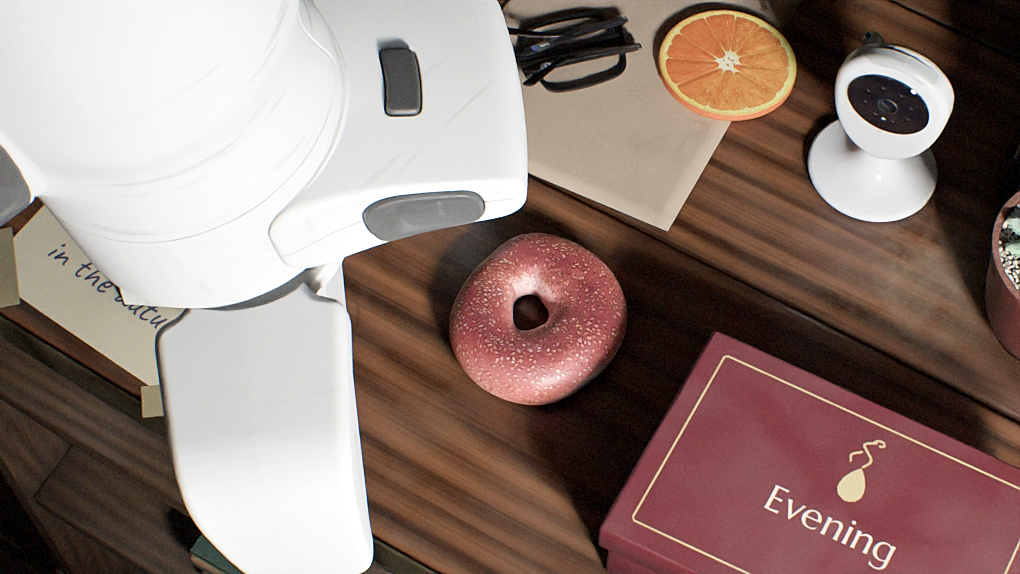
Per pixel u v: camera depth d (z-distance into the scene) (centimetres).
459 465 88.3
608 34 101.8
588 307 90.1
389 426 89.0
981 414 91.7
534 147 97.6
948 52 103.1
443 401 89.9
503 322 89.7
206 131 39.8
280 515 49.7
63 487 139.1
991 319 91.6
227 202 43.0
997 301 89.3
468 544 86.3
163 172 41.0
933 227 97.1
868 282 95.1
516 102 47.6
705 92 99.5
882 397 91.8
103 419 115.4
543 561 86.2
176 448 49.2
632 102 99.6
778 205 97.0
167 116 38.4
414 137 46.2
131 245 43.8
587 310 90.0
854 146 97.2
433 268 93.6
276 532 50.4
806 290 94.6
